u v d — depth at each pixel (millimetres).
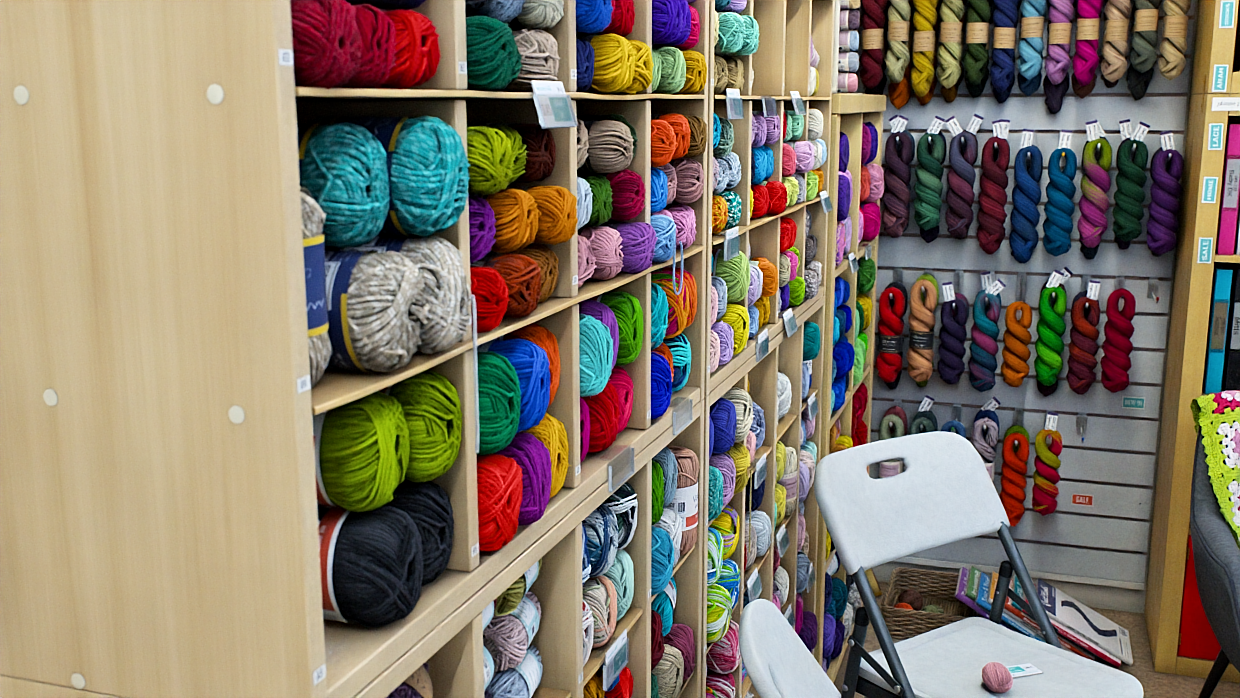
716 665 2027
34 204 812
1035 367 3416
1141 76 3253
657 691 1639
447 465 989
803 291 2401
